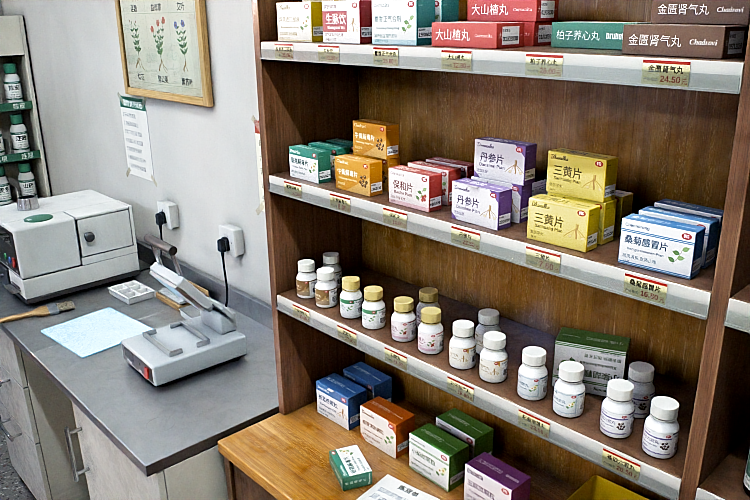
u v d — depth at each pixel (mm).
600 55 870
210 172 2195
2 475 2821
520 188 1099
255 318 2164
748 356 931
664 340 1176
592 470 1351
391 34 1155
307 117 1507
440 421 1484
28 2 3042
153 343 1864
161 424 1629
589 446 1023
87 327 2131
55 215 2347
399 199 1230
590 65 882
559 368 1070
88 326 2138
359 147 1349
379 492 1389
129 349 1855
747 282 856
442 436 1425
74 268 2362
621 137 1148
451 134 1417
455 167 1226
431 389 1644
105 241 2416
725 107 1016
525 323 1390
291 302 1523
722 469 943
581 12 1148
